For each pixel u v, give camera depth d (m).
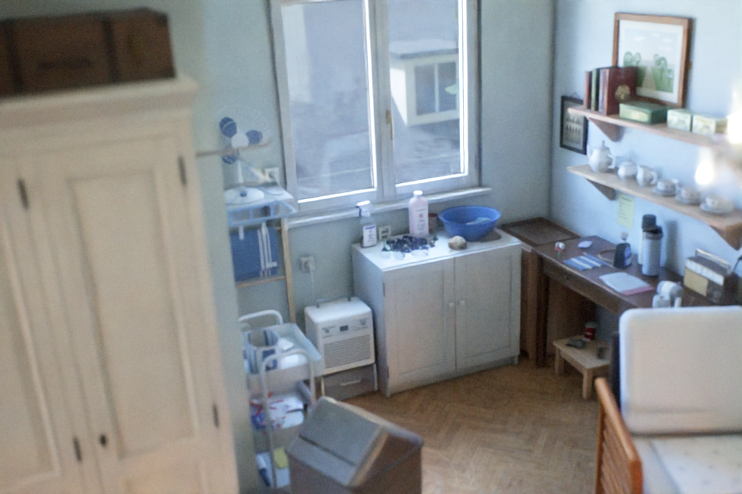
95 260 2.225
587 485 3.652
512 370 4.658
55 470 2.379
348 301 4.457
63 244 2.176
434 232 4.517
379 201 4.582
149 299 2.315
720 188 3.675
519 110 4.692
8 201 2.090
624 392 3.217
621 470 3.112
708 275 3.665
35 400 2.290
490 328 4.550
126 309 2.299
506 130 4.702
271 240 4.274
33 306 2.198
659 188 3.827
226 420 2.529
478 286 4.429
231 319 3.056
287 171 4.297
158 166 2.204
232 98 4.056
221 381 2.480
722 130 3.494
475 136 4.680
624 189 3.961
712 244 3.784
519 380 4.549
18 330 2.210
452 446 3.993
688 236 3.922
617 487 3.197
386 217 4.589
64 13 2.519
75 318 2.251
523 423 4.146
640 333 3.158
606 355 4.349
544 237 4.693
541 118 4.764
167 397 2.431
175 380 2.426
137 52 2.154
